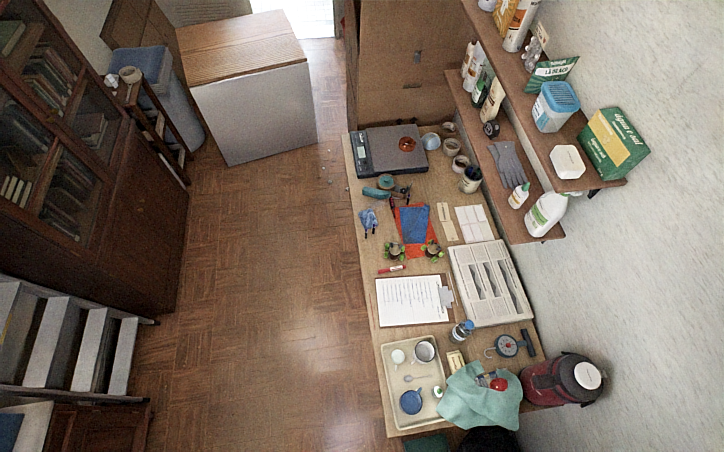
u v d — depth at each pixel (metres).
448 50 1.726
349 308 2.252
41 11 1.408
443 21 1.572
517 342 1.434
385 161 1.845
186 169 2.767
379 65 1.739
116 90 2.049
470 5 1.398
